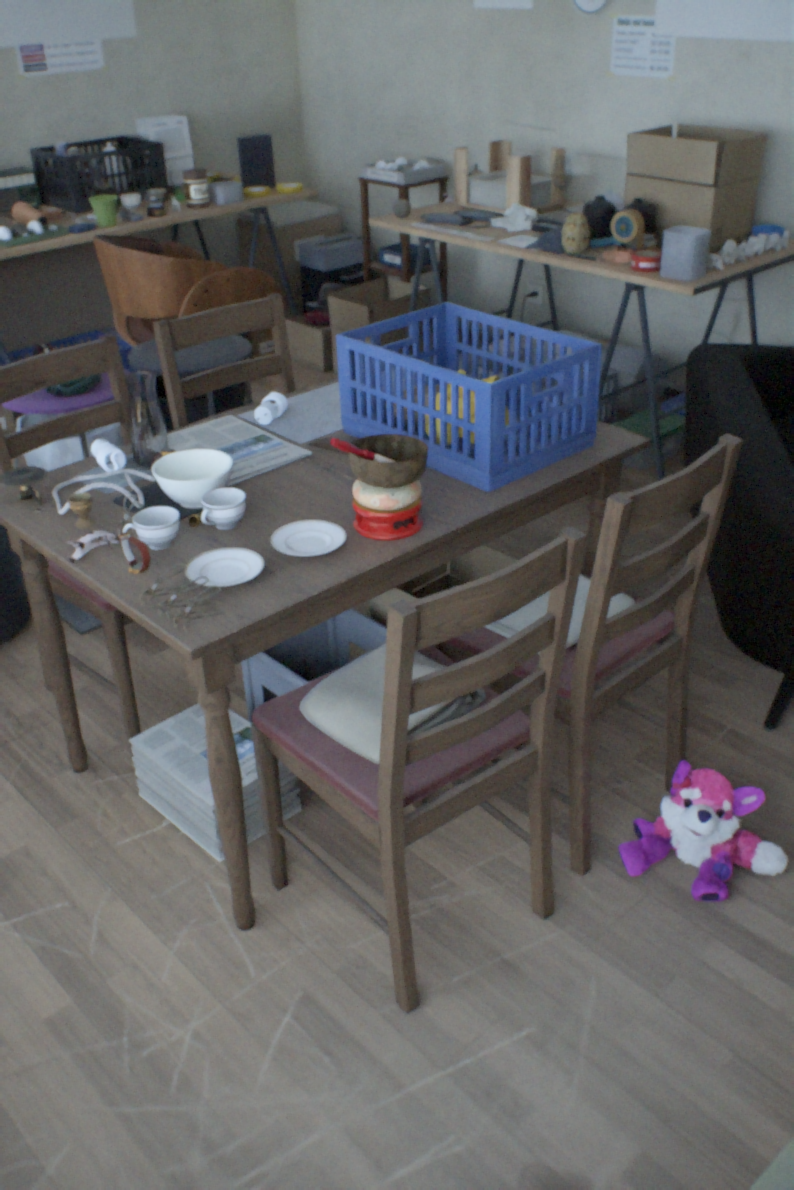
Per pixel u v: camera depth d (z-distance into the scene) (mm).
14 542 2406
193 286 3844
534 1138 1872
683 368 4741
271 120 5845
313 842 2502
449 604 1685
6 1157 1869
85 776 2723
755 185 3984
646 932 2250
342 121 5751
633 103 4456
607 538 1970
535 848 2213
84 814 2604
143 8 5171
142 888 2394
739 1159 1830
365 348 2440
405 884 1969
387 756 1806
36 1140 1894
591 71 4546
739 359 3325
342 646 2945
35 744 2839
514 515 2381
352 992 2142
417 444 2163
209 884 2399
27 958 2237
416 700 1765
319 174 6038
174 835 2534
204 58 5465
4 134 4953
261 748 2170
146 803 2631
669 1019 2069
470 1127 1892
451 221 4455
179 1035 2069
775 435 2787
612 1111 1911
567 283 5040
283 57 5758
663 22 4231
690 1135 1869
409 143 5454
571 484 2483
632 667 2305
